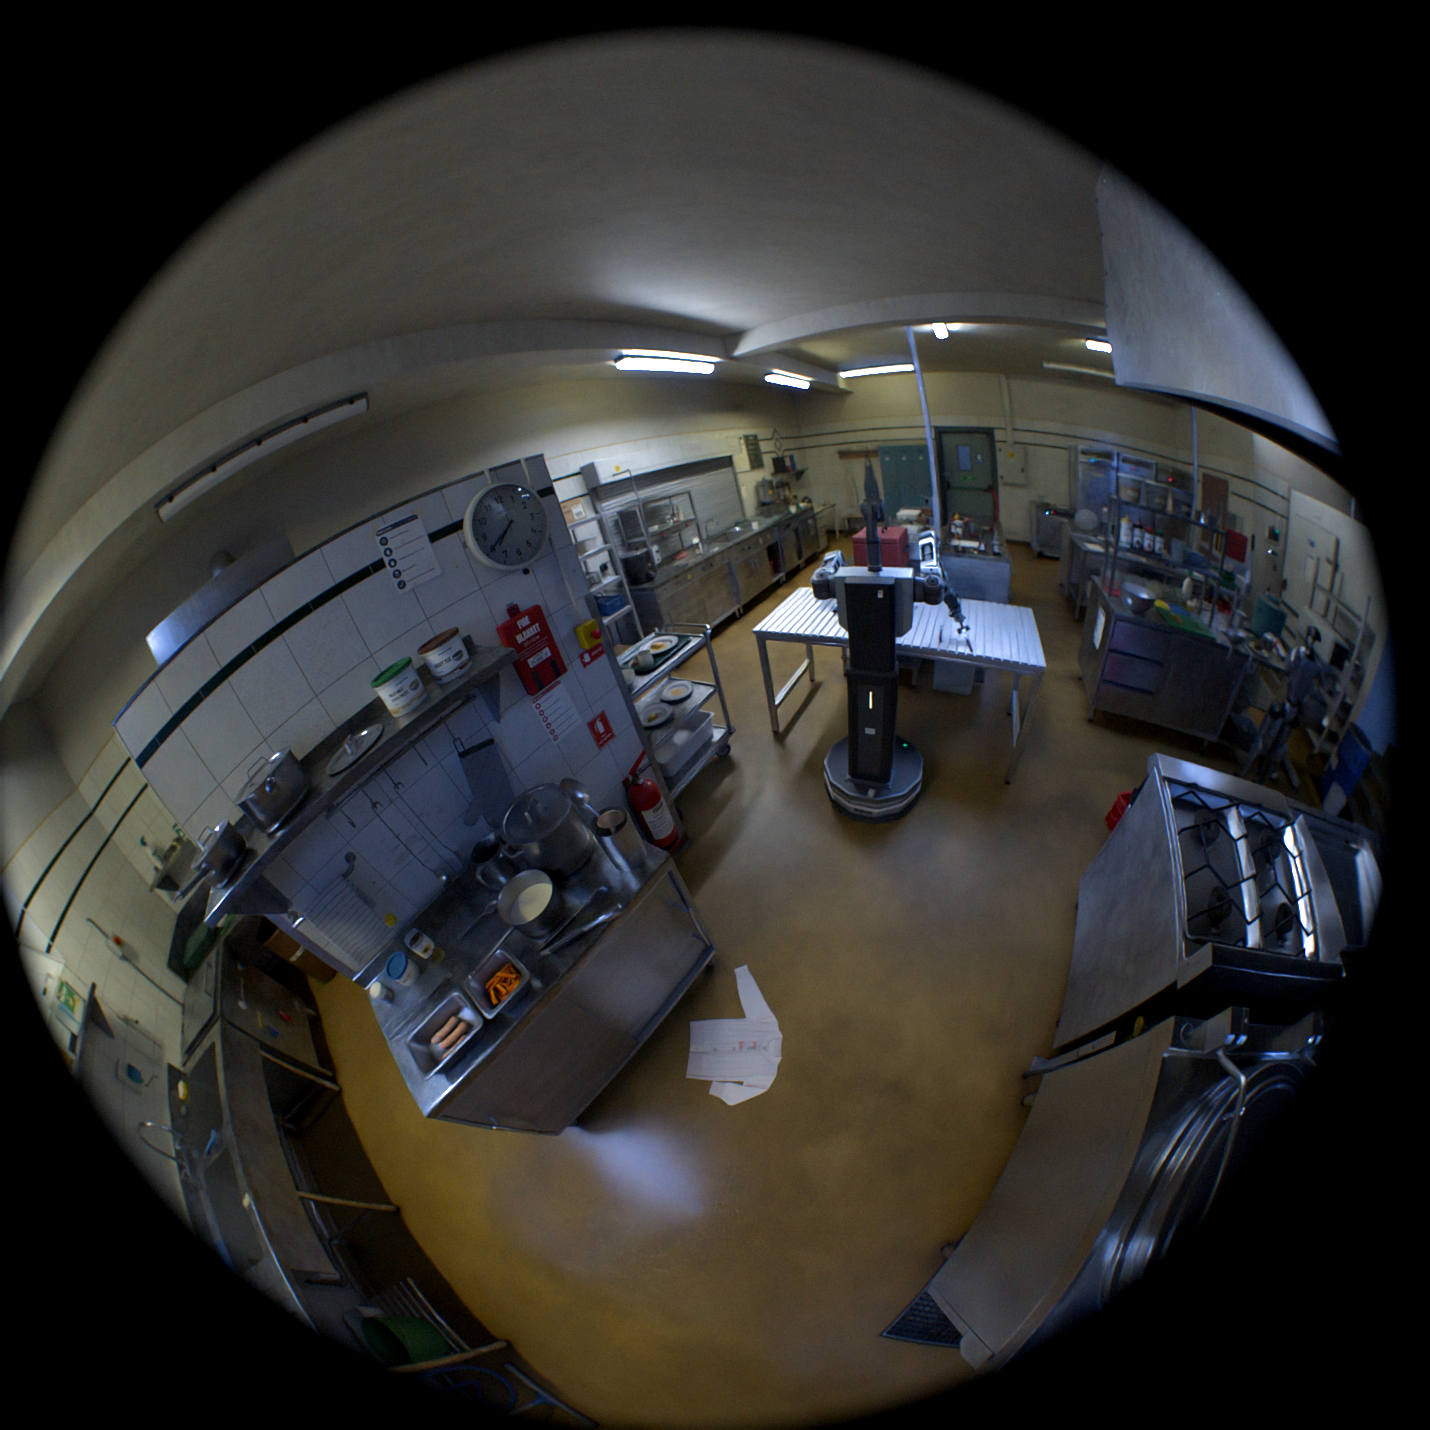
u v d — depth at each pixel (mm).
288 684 707
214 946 1056
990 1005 1107
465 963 967
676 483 4359
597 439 3421
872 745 1801
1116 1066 364
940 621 1991
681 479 4410
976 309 1352
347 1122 958
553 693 1420
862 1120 941
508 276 933
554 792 1209
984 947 1314
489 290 989
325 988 1738
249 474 1151
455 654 904
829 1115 998
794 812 2271
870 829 2025
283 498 1501
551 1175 914
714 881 2038
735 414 4931
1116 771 1640
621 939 1106
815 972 1509
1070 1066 566
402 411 1901
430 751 1092
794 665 3583
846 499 6886
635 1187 871
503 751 1304
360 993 1719
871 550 1434
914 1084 986
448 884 1104
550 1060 913
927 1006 1222
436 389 1859
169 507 484
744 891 1944
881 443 5539
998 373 3519
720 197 636
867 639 1514
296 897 756
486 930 1058
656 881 1136
